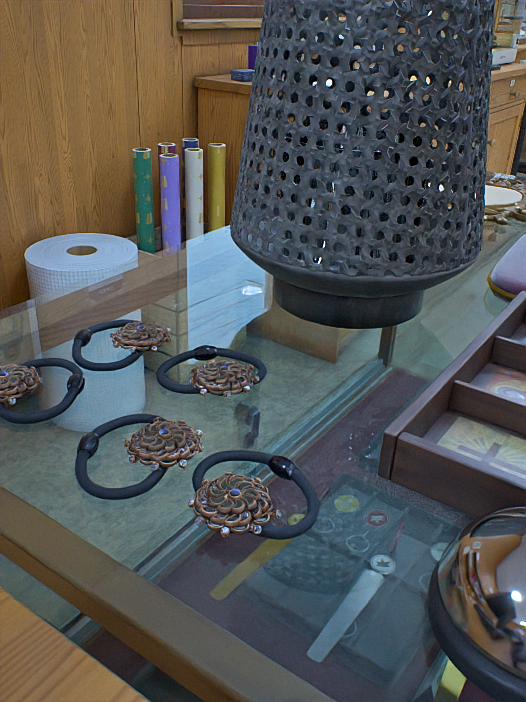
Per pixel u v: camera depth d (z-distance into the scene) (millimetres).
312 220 448
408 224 442
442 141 430
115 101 2000
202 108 2270
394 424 349
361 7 397
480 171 468
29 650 257
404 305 516
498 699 242
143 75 2059
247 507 312
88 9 1827
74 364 438
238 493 317
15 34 1676
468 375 427
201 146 2333
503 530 260
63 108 1858
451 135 432
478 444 375
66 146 1905
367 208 436
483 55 433
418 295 526
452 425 391
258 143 466
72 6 1784
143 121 2116
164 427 364
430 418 383
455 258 470
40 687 243
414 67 407
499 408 389
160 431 359
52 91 1813
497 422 393
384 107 414
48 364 443
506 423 390
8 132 1743
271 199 461
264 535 311
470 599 248
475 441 377
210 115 2262
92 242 1888
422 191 437
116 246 1867
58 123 1860
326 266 454
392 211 437
